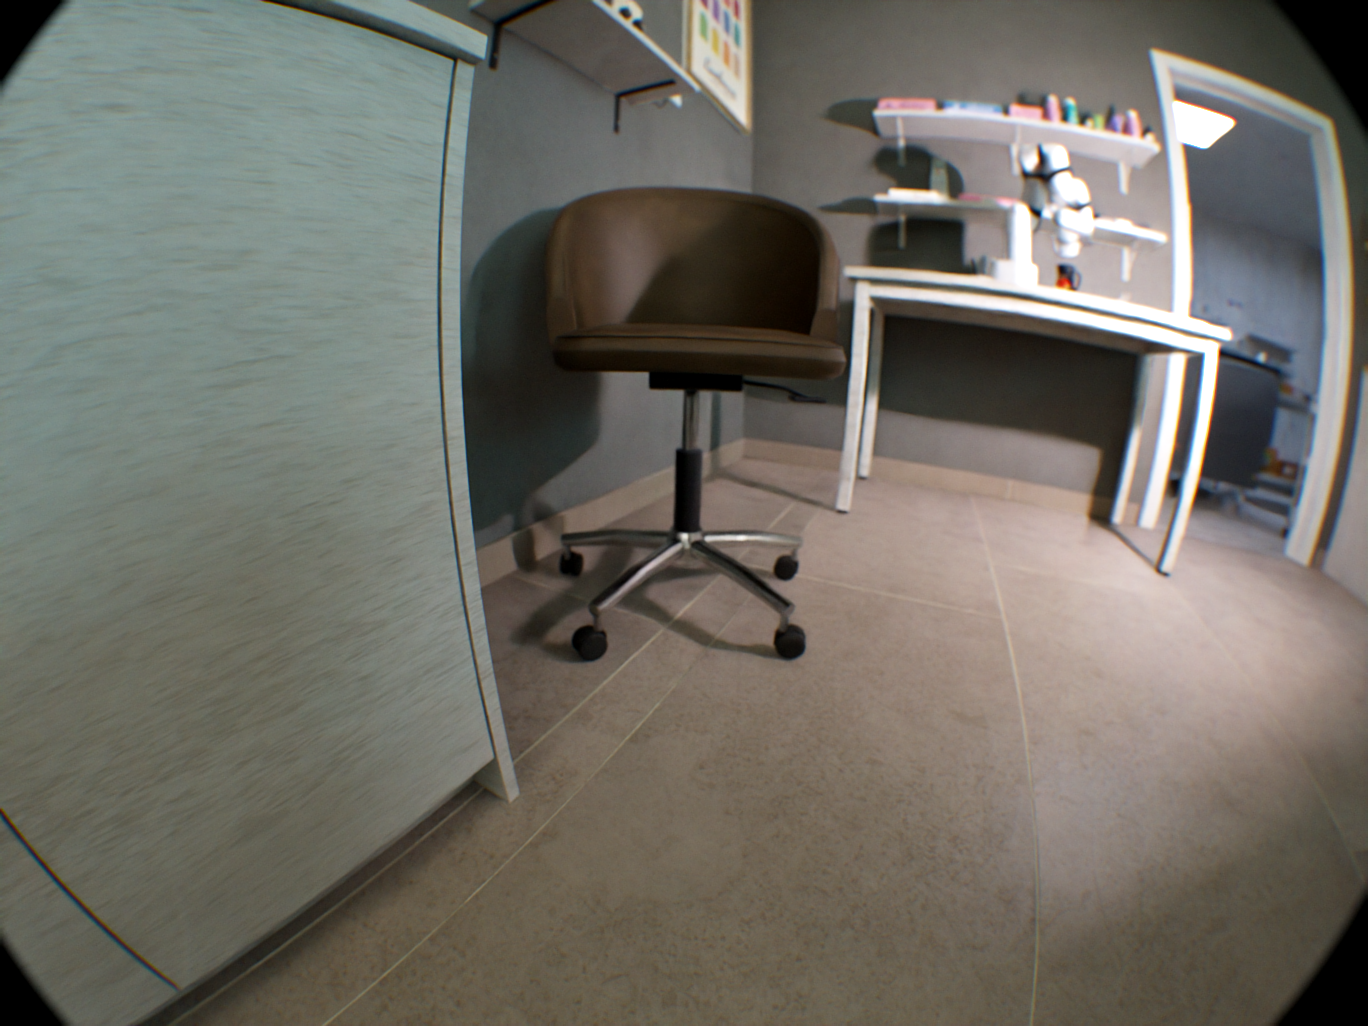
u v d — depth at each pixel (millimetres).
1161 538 1357
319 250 232
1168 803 381
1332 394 832
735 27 1450
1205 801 356
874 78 1487
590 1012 273
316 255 232
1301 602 772
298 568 265
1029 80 1183
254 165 176
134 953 117
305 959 256
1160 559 1067
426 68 243
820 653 806
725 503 1600
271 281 212
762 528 1387
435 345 331
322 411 264
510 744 585
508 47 703
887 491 1809
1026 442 1676
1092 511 1587
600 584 1036
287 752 259
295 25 151
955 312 1620
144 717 169
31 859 75
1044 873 356
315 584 277
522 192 872
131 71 85
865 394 1952
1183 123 1677
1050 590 1003
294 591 263
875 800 500
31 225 76
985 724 605
